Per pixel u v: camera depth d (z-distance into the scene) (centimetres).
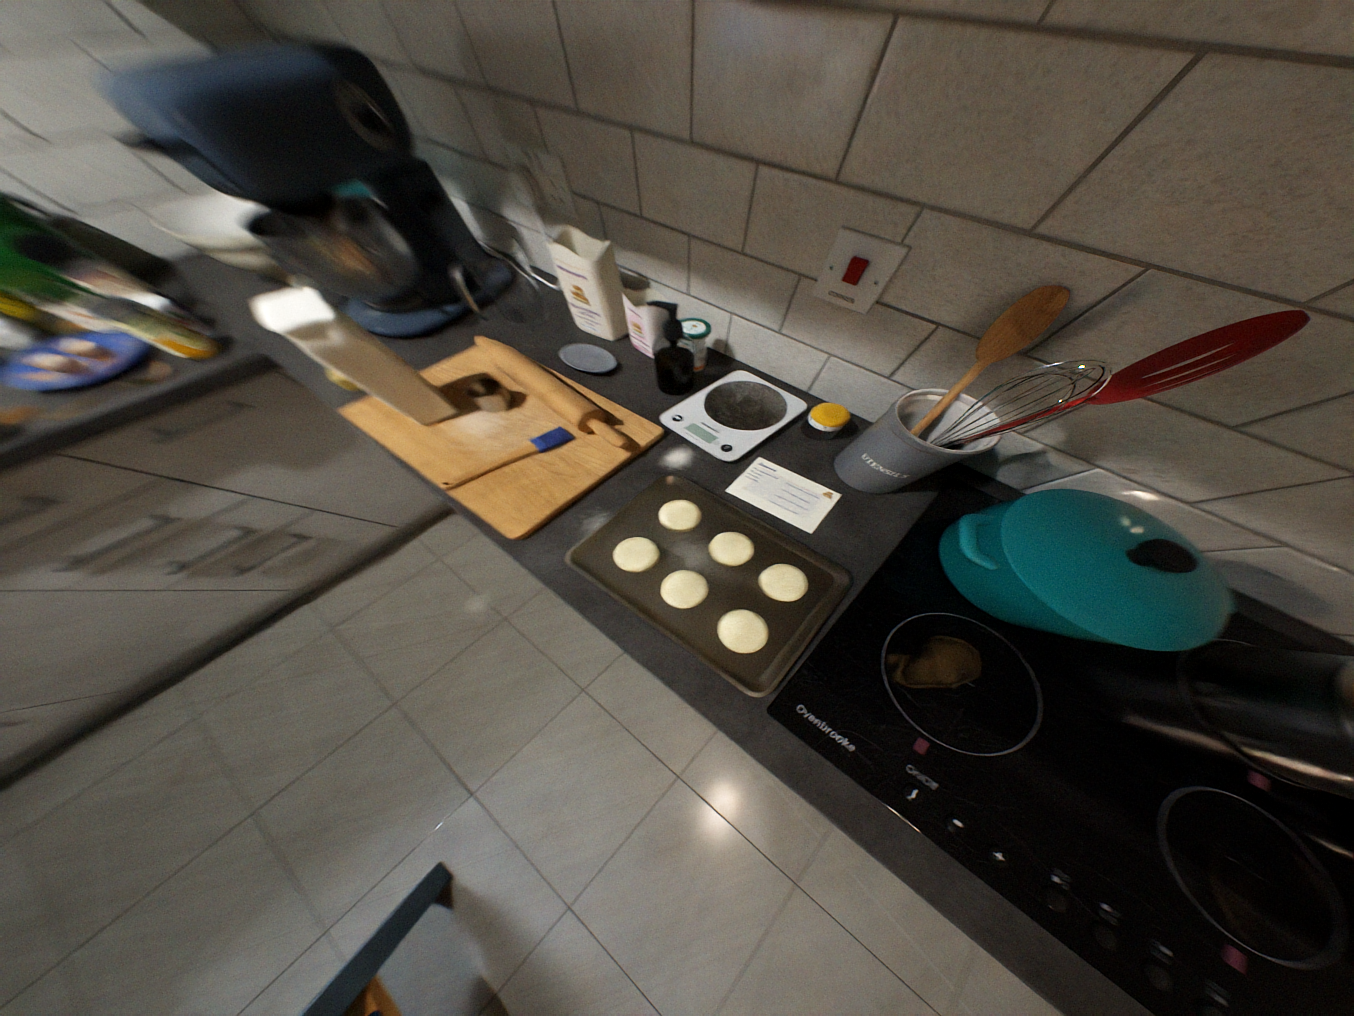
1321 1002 25.4
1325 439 27.0
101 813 91.0
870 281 36.6
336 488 92.6
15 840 88.0
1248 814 30.8
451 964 79.3
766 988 78.5
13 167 58.1
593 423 46.9
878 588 40.7
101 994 76.0
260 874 85.9
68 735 97.8
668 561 42.2
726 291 50.2
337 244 47.5
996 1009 77.7
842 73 26.2
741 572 41.7
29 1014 74.4
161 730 100.3
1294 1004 25.3
